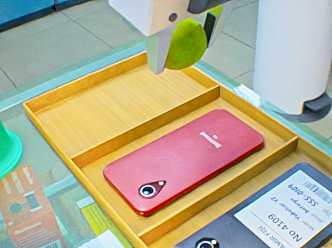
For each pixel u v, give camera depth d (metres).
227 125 0.473
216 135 0.462
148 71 0.580
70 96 0.545
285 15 1.685
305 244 0.350
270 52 1.836
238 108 0.506
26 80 2.343
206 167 0.427
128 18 0.261
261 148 0.456
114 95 0.543
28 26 2.858
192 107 0.507
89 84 0.554
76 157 0.438
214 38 0.344
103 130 0.493
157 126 0.487
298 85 1.865
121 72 0.576
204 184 0.423
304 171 0.413
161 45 0.297
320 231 0.359
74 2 3.040
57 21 2.880
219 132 0.465
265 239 0.356
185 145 0.453
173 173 0.423
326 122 1.940
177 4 0.253
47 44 2.639
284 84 1.881
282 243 0.352
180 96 0.534
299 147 0.446
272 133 0.472
